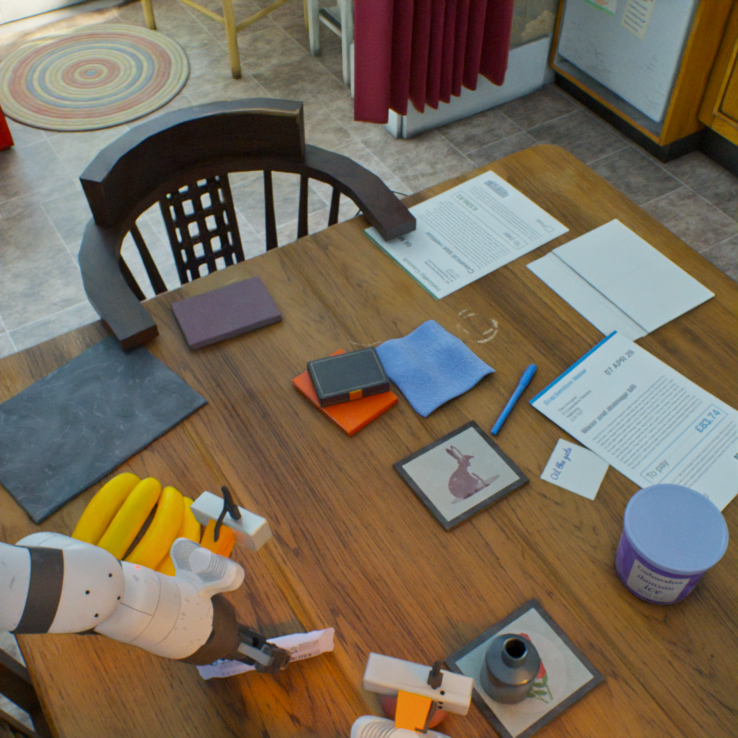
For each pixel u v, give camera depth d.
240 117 1.563
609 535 1.165
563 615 1.093
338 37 3.431
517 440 1.264
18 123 3.063
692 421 1.284
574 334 1.396
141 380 1.329
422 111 2.773
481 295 1.452
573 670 1.042
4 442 1.255
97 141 2.996
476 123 3.063
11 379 1.338
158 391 1.315
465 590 1.114
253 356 1.367
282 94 3.178
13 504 1.196
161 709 1.019
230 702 1.024
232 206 1.710
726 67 2.657
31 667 1.052
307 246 1.529
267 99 1.577
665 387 1.324
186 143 1.570
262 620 1.088
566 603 1.104
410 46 2.591
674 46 2.621
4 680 1.135
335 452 1.251
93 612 0.723
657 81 2.733
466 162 2.920
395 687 0.737
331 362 1.315
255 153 1.629
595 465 1.235
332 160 1.619
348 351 1.374
